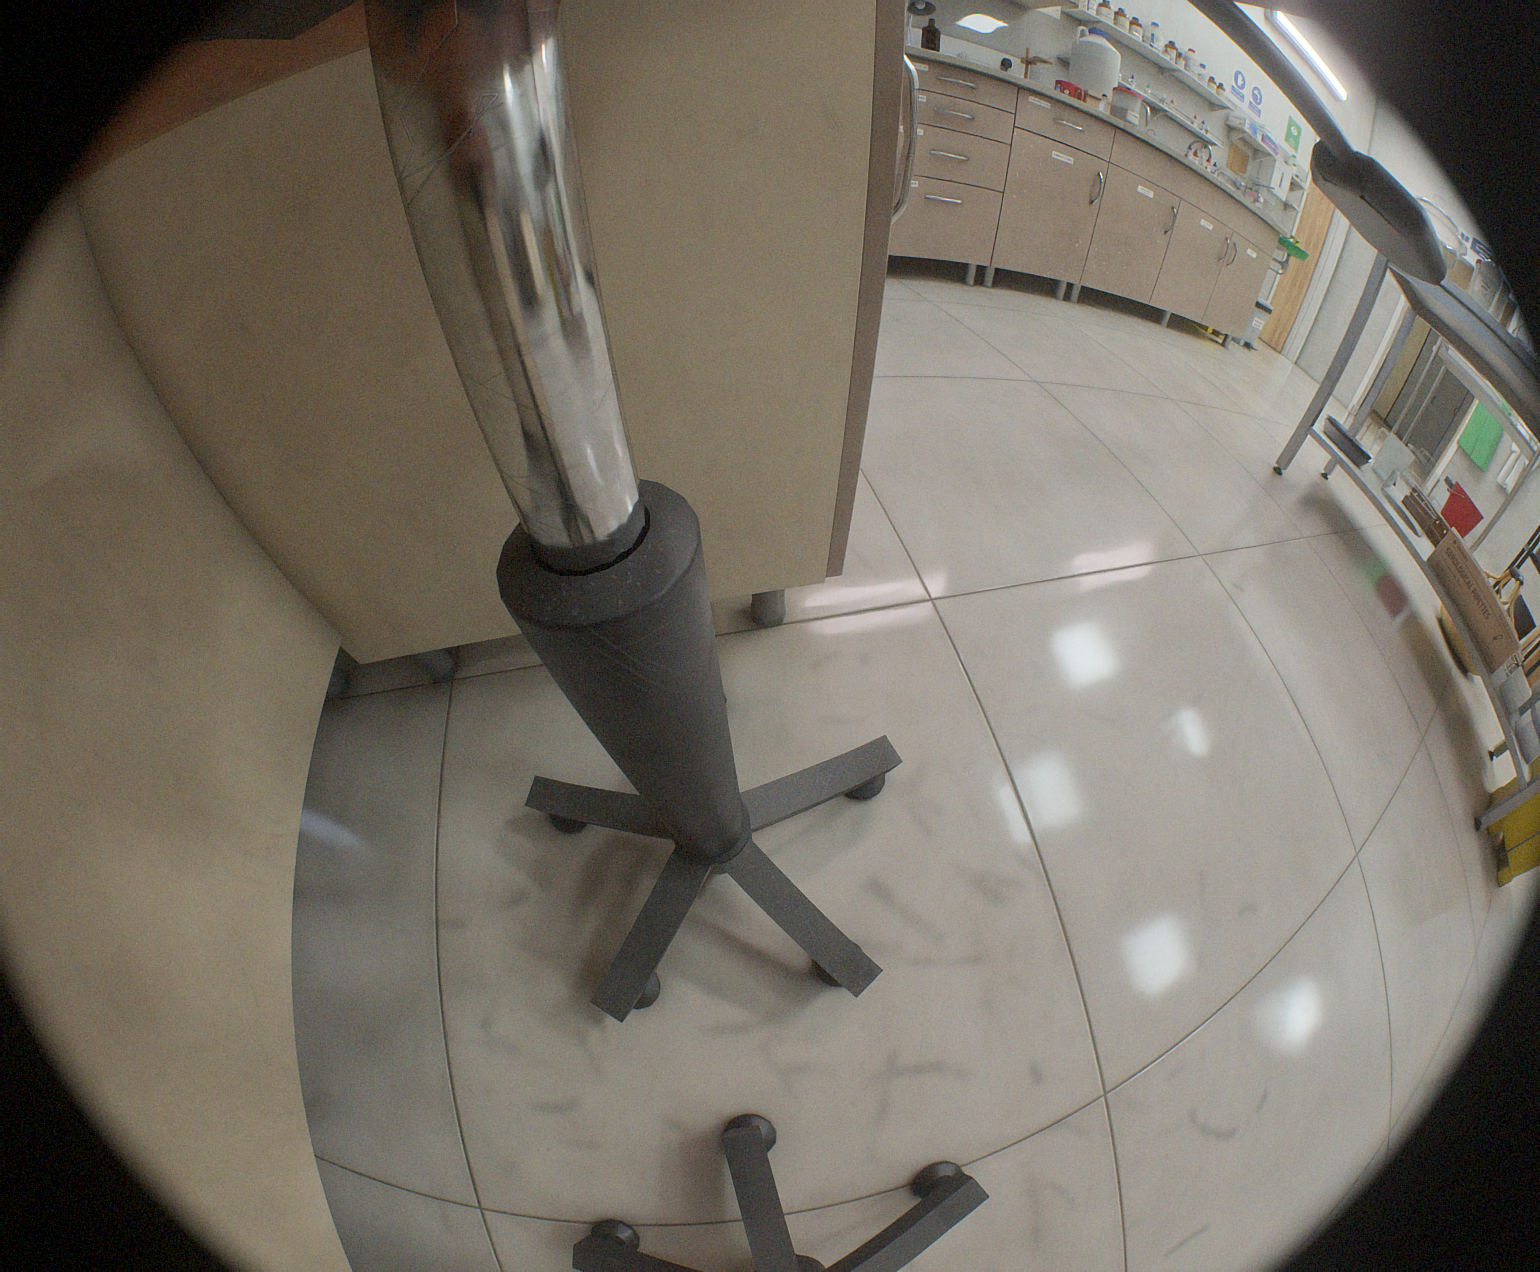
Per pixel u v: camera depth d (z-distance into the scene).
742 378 0.284
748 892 0.323
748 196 0.191
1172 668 0.512
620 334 0.244
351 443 0.242
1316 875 0.308
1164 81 0.782
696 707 0.143
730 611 0.577
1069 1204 0.172
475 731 0.487
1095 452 0.804
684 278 0.224
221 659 0.220
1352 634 0.527
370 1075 0.251
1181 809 0.403
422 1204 0.169
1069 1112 0.240
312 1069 0.234
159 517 0.159
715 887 0.399
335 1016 0.281
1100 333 1.331
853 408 0.318
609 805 0.371
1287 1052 0.187
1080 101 0.767
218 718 0.208
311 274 0.148
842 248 0.221
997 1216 0.183
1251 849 0.356
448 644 0.429
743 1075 0.298
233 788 0.209
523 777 0.458
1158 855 0.378
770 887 0.327
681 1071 0.300
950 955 0.352
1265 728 0.444
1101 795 0.426
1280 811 0.373
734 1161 0.215
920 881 0.395
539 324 0.057
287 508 0.258
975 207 1.217
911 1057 0.300
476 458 0.285
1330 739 0.414
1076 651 0.534
